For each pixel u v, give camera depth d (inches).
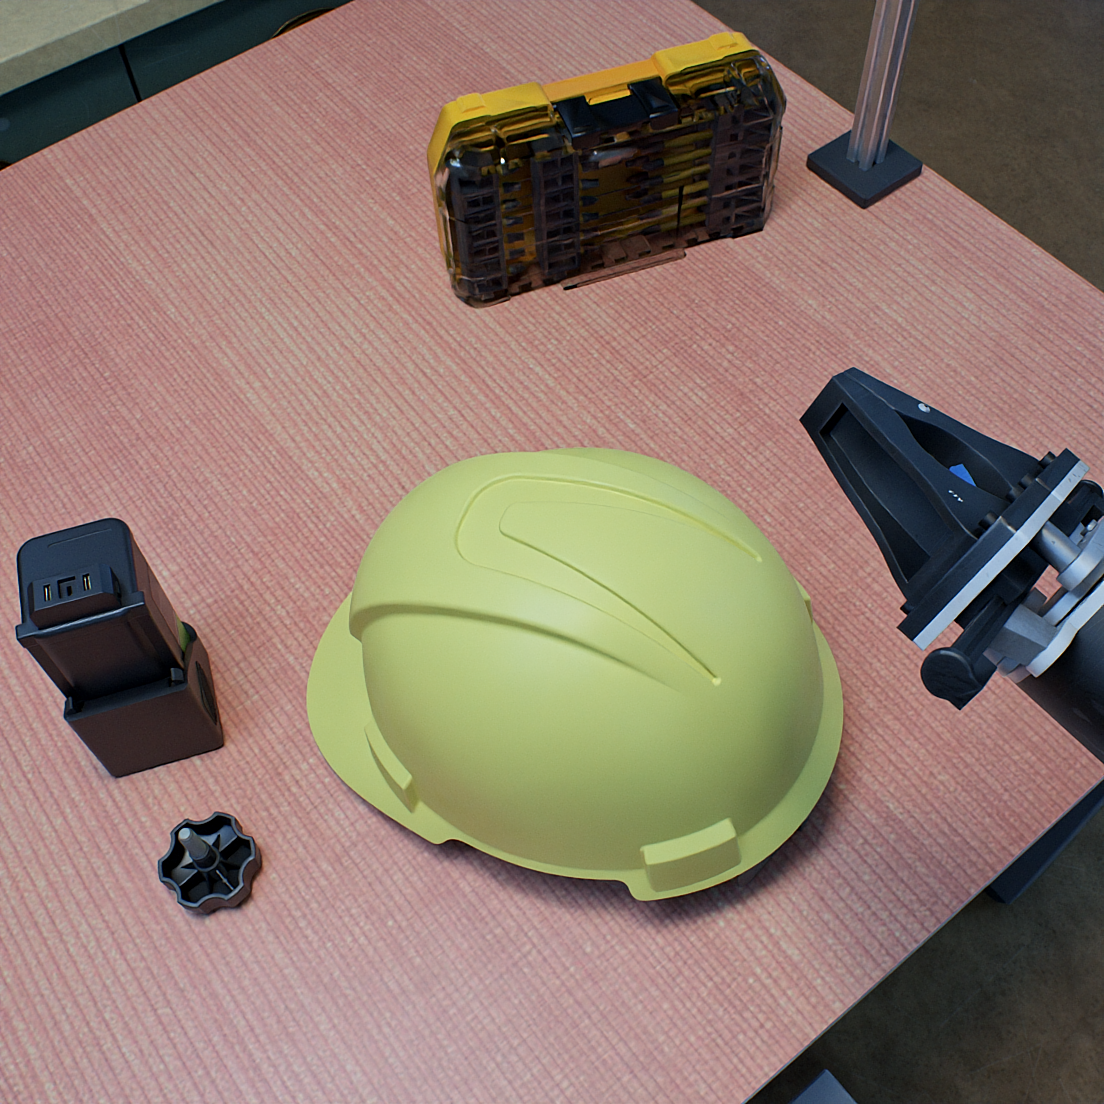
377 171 36.99
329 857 25.88
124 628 23.36
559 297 34.04
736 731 21.87
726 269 34.42
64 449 31.80
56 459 31.64
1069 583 13.75
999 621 13.21
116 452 31.70
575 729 21.26
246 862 25.06
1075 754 26.56
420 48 40.08
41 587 22.57
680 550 21.91
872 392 15.47
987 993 51.44
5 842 26.24
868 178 35.52
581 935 24.87
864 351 32.70
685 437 31.38
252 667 28.30
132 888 25.64
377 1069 23.62
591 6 40.99
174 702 25.12
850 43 84.83
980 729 26.94
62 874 25.84
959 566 13.68
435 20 40.85
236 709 27.75
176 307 34.31
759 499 30.31
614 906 25.16
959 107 80.99
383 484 30.90
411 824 25.27
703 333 33.20
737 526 23.11
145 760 26.65
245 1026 24.11
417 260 34.96
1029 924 52.89
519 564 21.80
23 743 27.46
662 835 22.68
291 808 26.48
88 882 25.73
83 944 25.04
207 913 25.11
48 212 36.56
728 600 21.87
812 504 30.19
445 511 22.92
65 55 40.41
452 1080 23.48
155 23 41.49
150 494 30.96
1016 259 34.32
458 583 21.90
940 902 24.98
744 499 30.33
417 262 34.92
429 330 33.55
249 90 39.24
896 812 26.01
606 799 21.89
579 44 39.93
